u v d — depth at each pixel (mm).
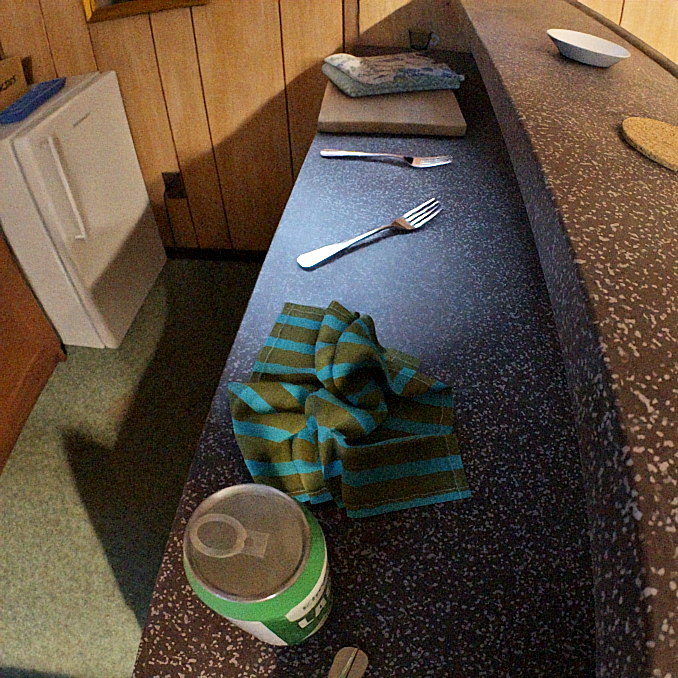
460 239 574
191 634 285
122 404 1441
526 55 477
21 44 1241
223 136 1499
